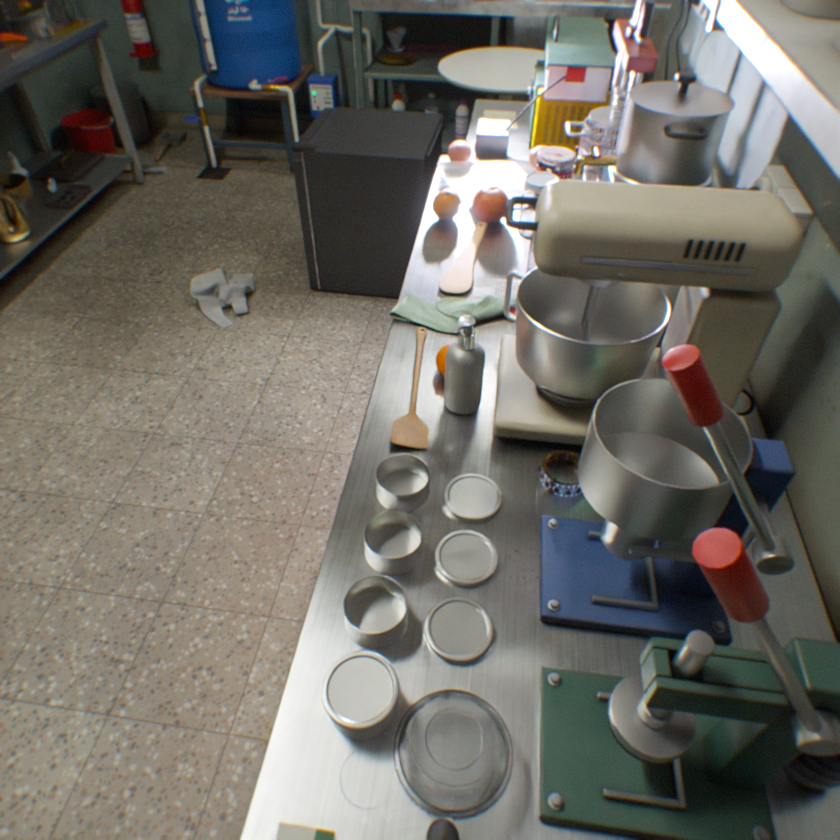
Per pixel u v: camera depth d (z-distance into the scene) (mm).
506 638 747
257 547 1842
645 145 1128
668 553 692
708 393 452
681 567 768
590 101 1749
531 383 1011
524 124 2048
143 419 2222
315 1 3521
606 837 604
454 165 1678
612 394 664
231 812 1362
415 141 2415
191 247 3068
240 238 3129
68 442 2143
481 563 812
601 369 861
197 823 1348
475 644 734
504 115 2103
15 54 2569
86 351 2495
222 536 1870
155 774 1415
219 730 1482
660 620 746
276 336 2561
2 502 1962
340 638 748
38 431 2181
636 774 629
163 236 3145
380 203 2444
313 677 715
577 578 786
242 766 1426
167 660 1602
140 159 3813
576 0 3241
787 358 967
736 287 794
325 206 2494
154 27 3780
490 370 1095
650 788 620
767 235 745
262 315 2665
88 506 1950
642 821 600
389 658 730
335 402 2282
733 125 1308
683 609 756
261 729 1483
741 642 743
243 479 2026
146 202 3409
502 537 849
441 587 795
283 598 1725
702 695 495
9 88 3306
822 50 485
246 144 3611
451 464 942
